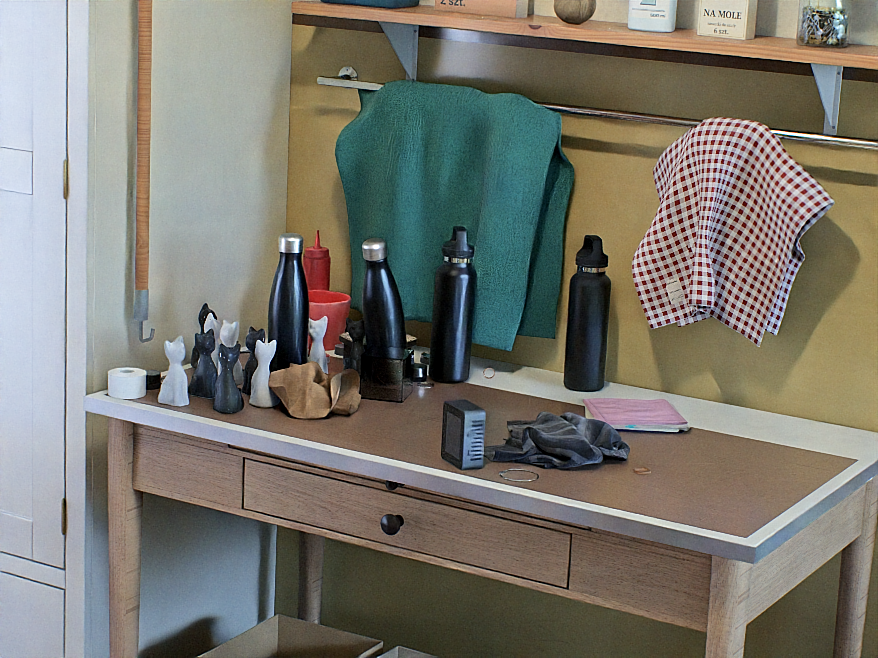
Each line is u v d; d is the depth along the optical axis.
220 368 3.433
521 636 3.811
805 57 3.111
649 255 3.382
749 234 3.335
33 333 3.506
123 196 3.471
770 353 3.446
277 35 3.793
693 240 3.374
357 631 4.010
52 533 3.568
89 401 3.331
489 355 3.737
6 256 3.519
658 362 3.559
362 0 3.550
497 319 3.557
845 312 3.363
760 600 2.931
